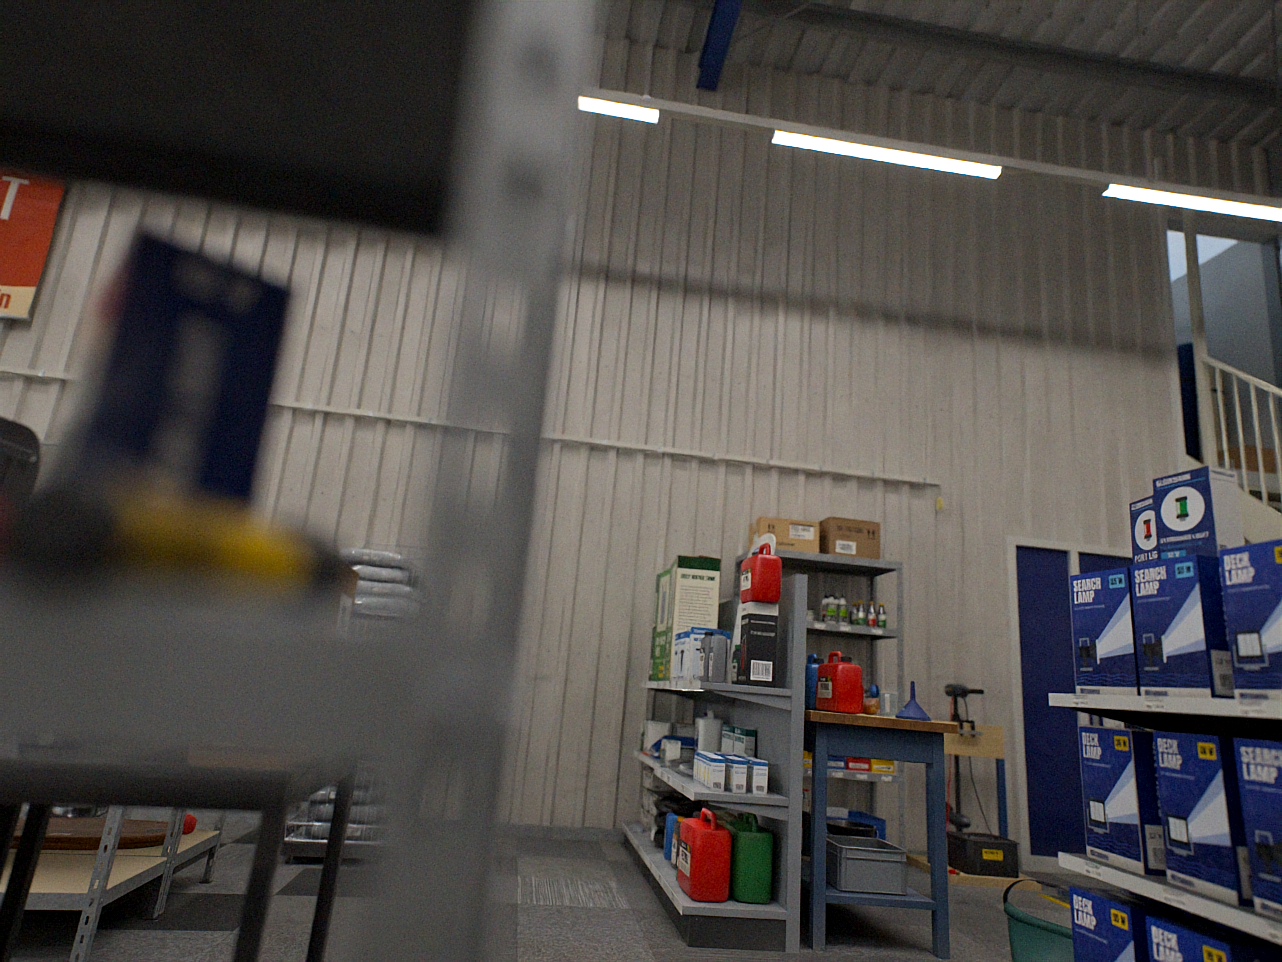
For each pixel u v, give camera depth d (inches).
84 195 222.59
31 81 25.84
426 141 26.74
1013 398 250.80
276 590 14.39
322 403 217.33
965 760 220.28
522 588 10.08
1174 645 83.66
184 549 10.92
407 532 213.83
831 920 146.28
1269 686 73.13
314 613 9.73
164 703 9.28
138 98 26.07
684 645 159.66
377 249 230.07
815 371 243.02
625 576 218.95
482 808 9.42
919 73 265.17
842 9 244.52
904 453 239.47
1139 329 262.27
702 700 200.01
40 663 9.20
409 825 9.26
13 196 215.78
